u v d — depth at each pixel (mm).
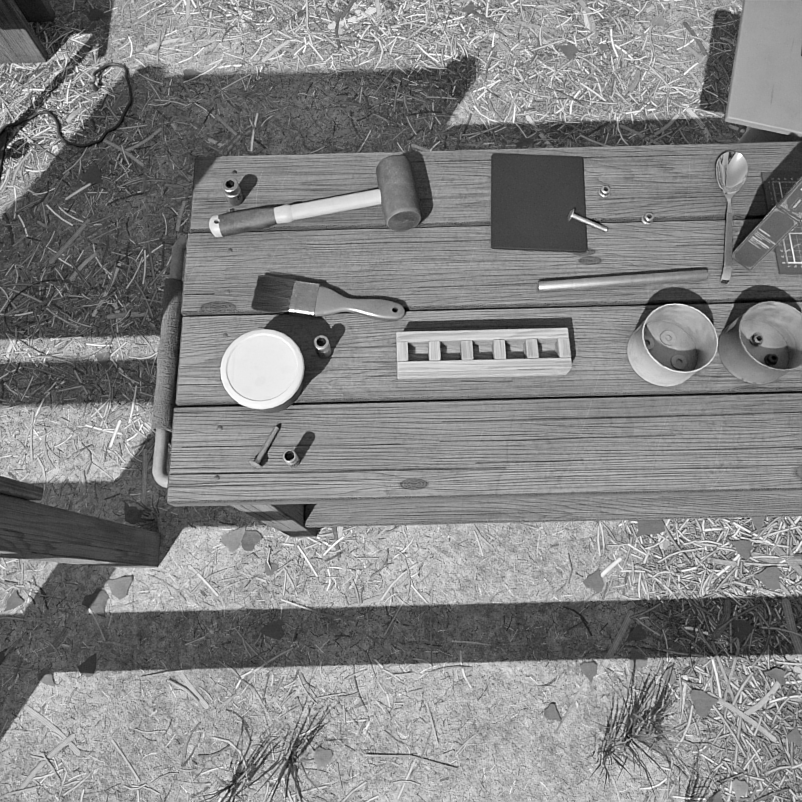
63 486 1721
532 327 910
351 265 943
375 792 1498
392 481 848
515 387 884
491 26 2164
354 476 851
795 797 1483
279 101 2084
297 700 1558
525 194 970
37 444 1756
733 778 1496
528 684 1562
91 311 1872
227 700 1557
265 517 1218
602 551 1652
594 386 883
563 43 2139
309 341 908
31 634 1611
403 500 861
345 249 951
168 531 1682
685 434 861
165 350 1058
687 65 2105
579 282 912
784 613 1602
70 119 2070
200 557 1661
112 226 1955
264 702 1558
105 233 1948
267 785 1505
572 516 1413
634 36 2143
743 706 1541
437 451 859
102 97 2098
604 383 884
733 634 1589
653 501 1420
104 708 1559
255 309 919
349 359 899
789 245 939
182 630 1609
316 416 876
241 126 2057
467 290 928
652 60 2113
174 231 1947
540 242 945
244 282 937
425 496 843
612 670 1568
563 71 2105
